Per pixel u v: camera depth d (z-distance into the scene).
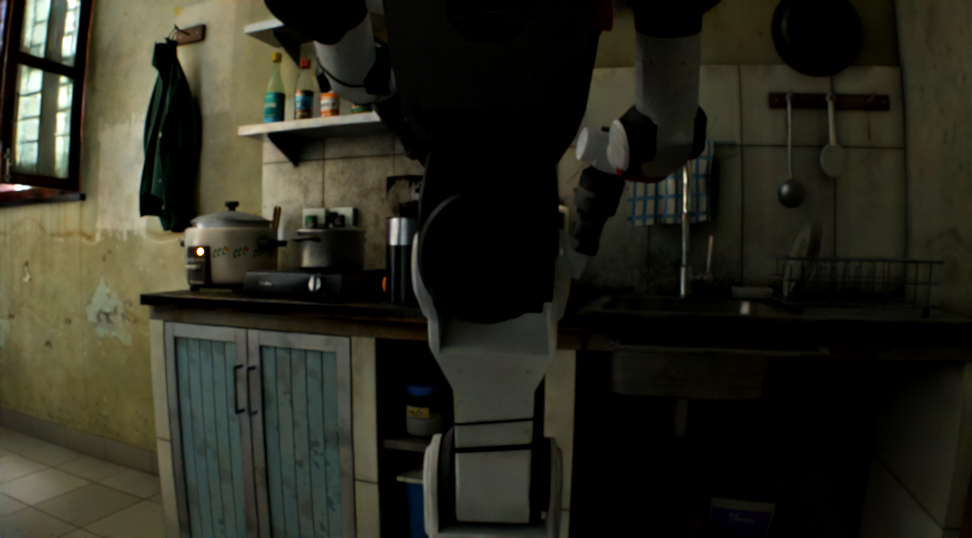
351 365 1.324
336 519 1.360
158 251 2.165
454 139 0.638
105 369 2.303
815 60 1.380
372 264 1.858
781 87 1.462
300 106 1.797
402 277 1.298
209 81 2.057
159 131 1.955
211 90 2.055
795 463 1.497
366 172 1.852
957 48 1.024
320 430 1.360
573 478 1.198
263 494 1.417
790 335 1.003
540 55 0.556
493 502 0.810
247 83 2.001
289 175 1.944
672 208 1.519
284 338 1.371
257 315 1.393
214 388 1.458
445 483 0.818
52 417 2.457
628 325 1.096
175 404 1.498
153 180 1.953
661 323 1.077
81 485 2.048
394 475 1.392
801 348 1.024
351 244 1.514
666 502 1.577
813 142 1.443
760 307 1.313
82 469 2.207
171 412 1.505
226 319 1.425
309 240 1.451
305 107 1.800
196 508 1.507
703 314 1.105
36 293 2.451
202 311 1.450
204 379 1.468
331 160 1.890
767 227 1.494
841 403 1.453
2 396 2.605
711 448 1.570
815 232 1.287
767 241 1.495
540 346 0.756
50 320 2.421
